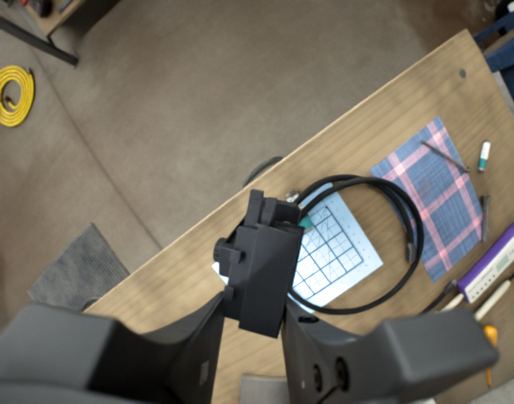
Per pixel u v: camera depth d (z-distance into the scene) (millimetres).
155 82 1087
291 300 117
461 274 297
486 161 263
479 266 280
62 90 1097
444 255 291
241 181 1147
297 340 86
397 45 1028
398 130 272
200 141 1125
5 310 1331
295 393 86
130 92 1096
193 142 1126
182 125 1116
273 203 188
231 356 323
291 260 111
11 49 1061
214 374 103
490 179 276
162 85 1089
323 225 288
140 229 1195
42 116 1119
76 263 1230
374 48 1036
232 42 1053
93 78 1087
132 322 320
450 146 270
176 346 56
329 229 289
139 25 1043
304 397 72
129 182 1161
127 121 1117
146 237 1201
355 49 1041
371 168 279
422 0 978
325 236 290
